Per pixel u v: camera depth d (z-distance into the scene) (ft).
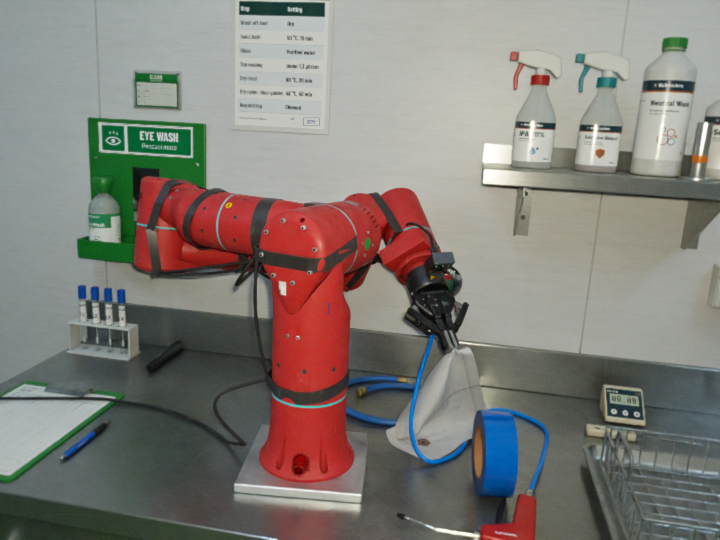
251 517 2.967
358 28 4.321
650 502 3.251
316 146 4.553
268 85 4.515
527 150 3.875
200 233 3.586
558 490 3.324
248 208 3.441
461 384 3.747
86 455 3.426
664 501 3.266
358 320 4.777
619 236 4.281
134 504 3.020
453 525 2.986
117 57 4.701
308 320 3.051
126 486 3.161
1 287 5.337
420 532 2.921
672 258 4.245
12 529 3.219
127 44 4.665
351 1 4.292
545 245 4.389
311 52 4.406
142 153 4.797
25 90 4.904
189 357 4.883
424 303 3.770
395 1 4.237
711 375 4.293
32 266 5.233
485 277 4.519
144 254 3.862
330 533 2.881
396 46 4.298
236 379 4.519
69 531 3.149
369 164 4.507
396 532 2.913
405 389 4.497
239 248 3.515
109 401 4.047
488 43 4.181
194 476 3.280
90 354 4.807
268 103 4.543
